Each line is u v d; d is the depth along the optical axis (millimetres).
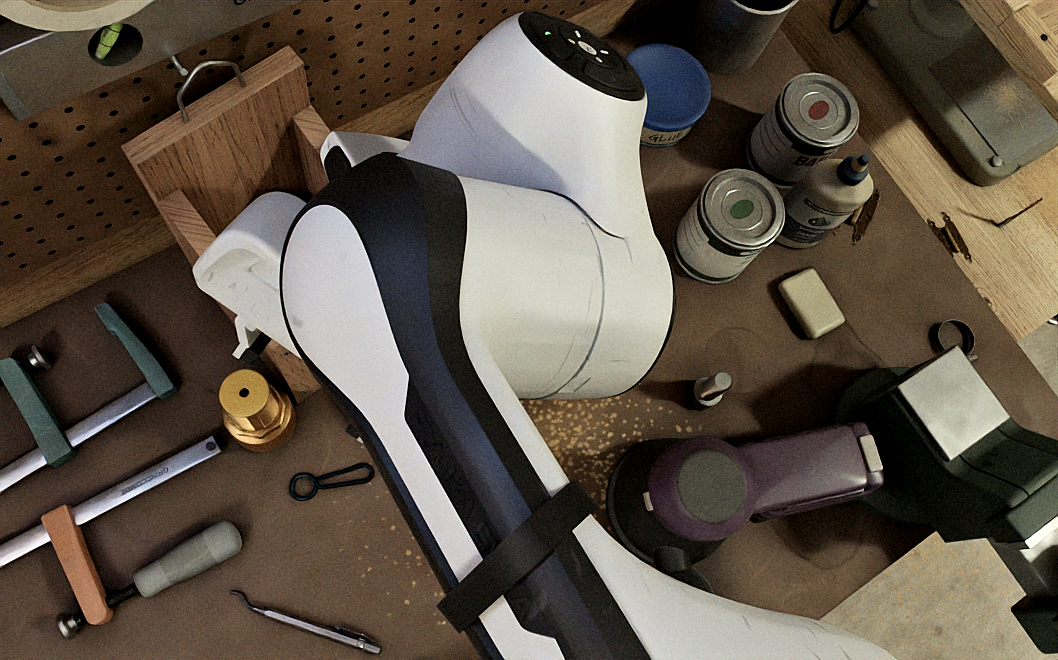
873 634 1809
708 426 944
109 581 823
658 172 1023
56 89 583
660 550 854
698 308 981
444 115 438
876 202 1049
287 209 546
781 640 301
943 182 1286
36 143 664
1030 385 1009
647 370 429
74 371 873
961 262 1251
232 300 565
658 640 286
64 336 881
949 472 842
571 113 407
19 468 827
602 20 1024
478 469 307
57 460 829
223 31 623
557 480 311
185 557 810
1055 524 784
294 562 849
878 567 925
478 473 307
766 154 1003
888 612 1827
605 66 421
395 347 331
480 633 312
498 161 427
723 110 1059
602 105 408
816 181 902
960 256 1254
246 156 728
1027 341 2051
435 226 338
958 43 1316
